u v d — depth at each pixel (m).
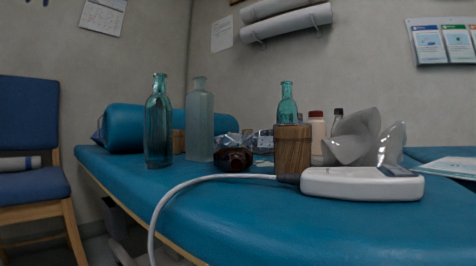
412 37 0.600
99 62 0.880
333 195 0.141
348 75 0.795
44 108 0.578
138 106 0.485
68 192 0.399
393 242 0.071
